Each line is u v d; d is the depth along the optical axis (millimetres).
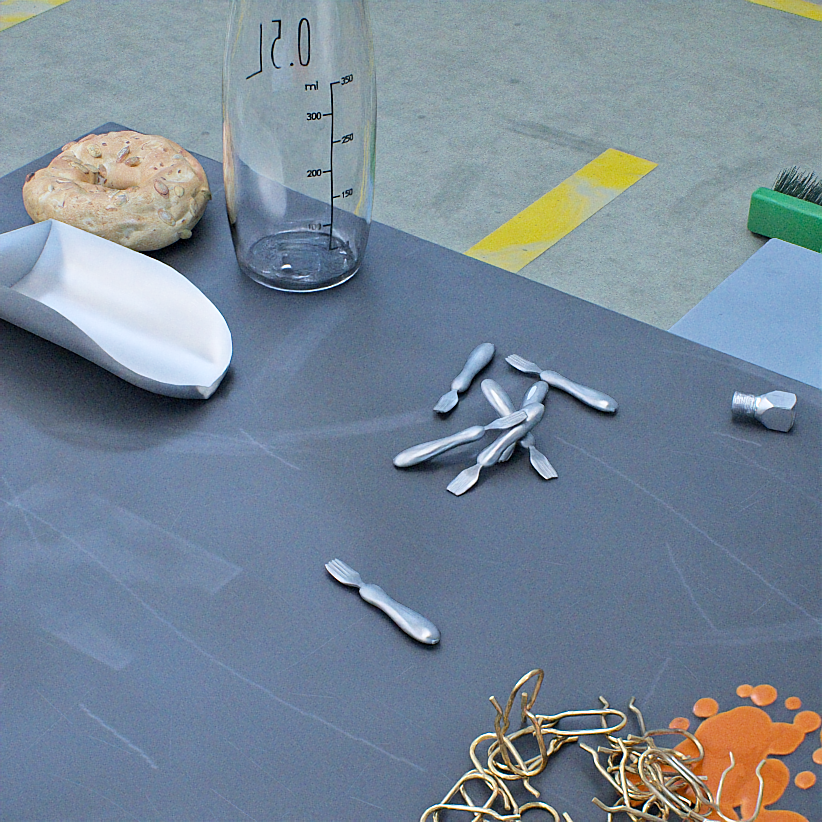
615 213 2501
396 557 734
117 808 623
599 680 680
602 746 653
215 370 832
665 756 625
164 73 2814
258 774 638
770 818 626
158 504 757
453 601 713
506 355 853
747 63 2901
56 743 647
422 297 892
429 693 672
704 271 2385
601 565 733
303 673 679
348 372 838
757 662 690
